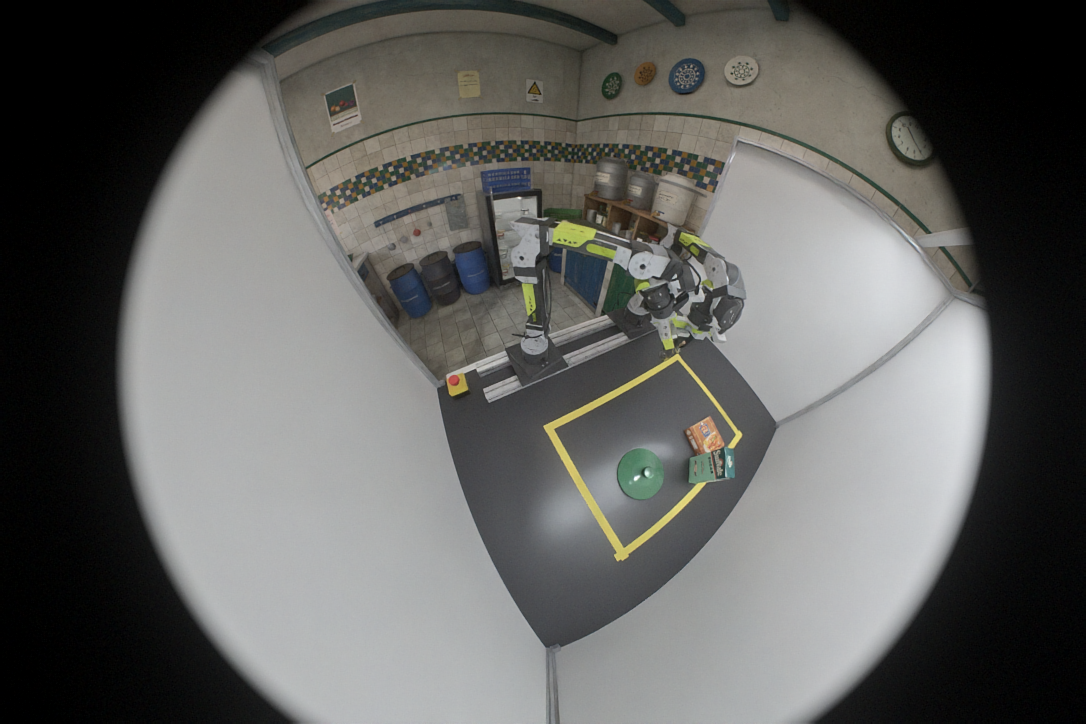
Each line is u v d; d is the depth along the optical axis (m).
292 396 0.102
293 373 0.109
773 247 0.403
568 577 0.353
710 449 0.523
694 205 0.978
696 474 0.472
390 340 0.409
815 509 0.143
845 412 0.210
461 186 1.438
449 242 1.876
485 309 2.119
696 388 0.705
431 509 0.290
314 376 0.144
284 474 0.063
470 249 1.815
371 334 0.321
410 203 1.292
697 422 0.619
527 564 0.372
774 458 0.441
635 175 1.051
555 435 0.594
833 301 0.251
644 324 0.818
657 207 1.037
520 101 0.888
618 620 0.258
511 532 0.424
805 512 0.165
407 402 0.403
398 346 0.448
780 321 0.492
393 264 1.662
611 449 0.571
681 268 0.274
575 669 0.131
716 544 0.335
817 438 0.286
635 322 0.801
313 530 0.064
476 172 1.387
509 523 0.438
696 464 0.491
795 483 0.262
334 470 0.129
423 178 1.168
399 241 1.520
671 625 0.169
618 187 1.282
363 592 0.066
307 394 0.125
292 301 0.112
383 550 0.131
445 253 1.788
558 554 0.393
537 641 0.218
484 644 0.124
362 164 0.709
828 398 0.325
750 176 0.324
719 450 0.415
